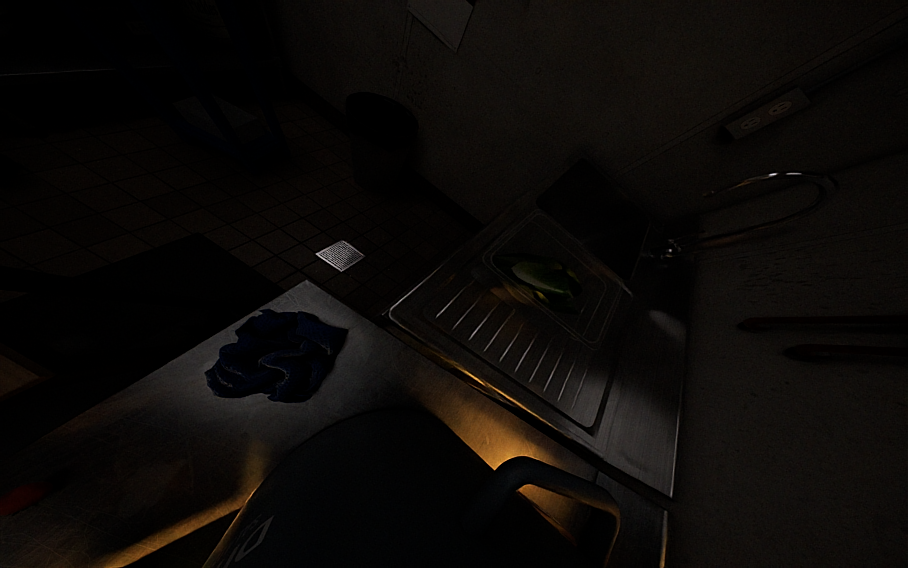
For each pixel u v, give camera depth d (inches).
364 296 47.36
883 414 10.89
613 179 34.48
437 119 42.95
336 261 47.48
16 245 31.06
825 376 13.03
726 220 28.81
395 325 14.31
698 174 29.90
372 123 46.61
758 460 12.16
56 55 32.43
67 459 7.69
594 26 24.52
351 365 12.01
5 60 29.97
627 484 14.75
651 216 35.55
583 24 24.80
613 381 19.48
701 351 18.32
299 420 10.41
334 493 6.01
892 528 8.81
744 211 28.04
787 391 13.51
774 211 25.03
